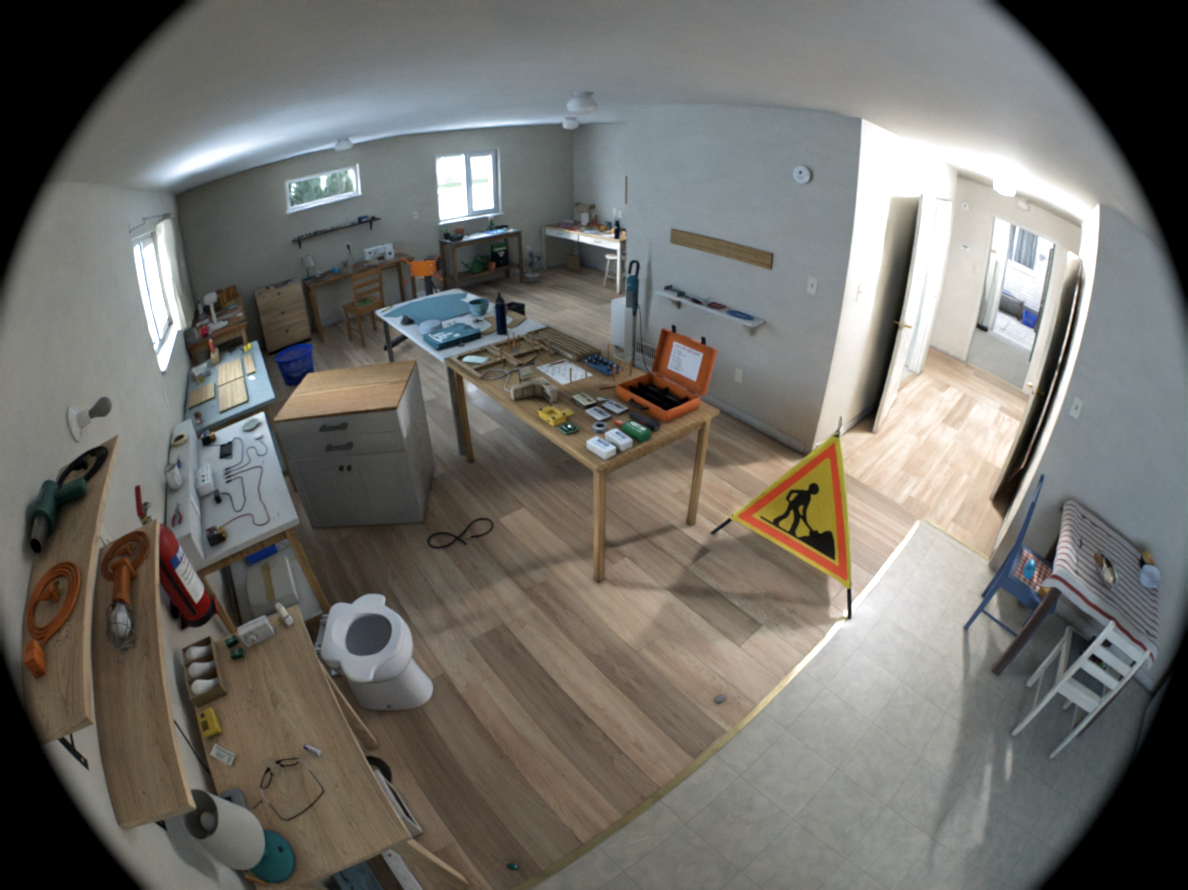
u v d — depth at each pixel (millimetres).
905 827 1405
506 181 6772
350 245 5827
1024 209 3464
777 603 2499
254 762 943
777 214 2994
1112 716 1365
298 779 935
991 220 4257
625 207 6852
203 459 2244
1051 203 2572
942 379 4864
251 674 1166
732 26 911
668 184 3587
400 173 5745
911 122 1777
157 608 764
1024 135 962
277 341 5385
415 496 2914
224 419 2656
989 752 1574
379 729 1902
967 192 4359
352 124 2879
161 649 690
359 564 2720
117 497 1132
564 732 1952
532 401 2644
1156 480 1361
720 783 1729
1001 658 1889
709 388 4143
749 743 1870
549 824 1605
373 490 2854
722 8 769
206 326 3607
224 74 702
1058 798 1165
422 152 5769
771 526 2669
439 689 2102
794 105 2320
